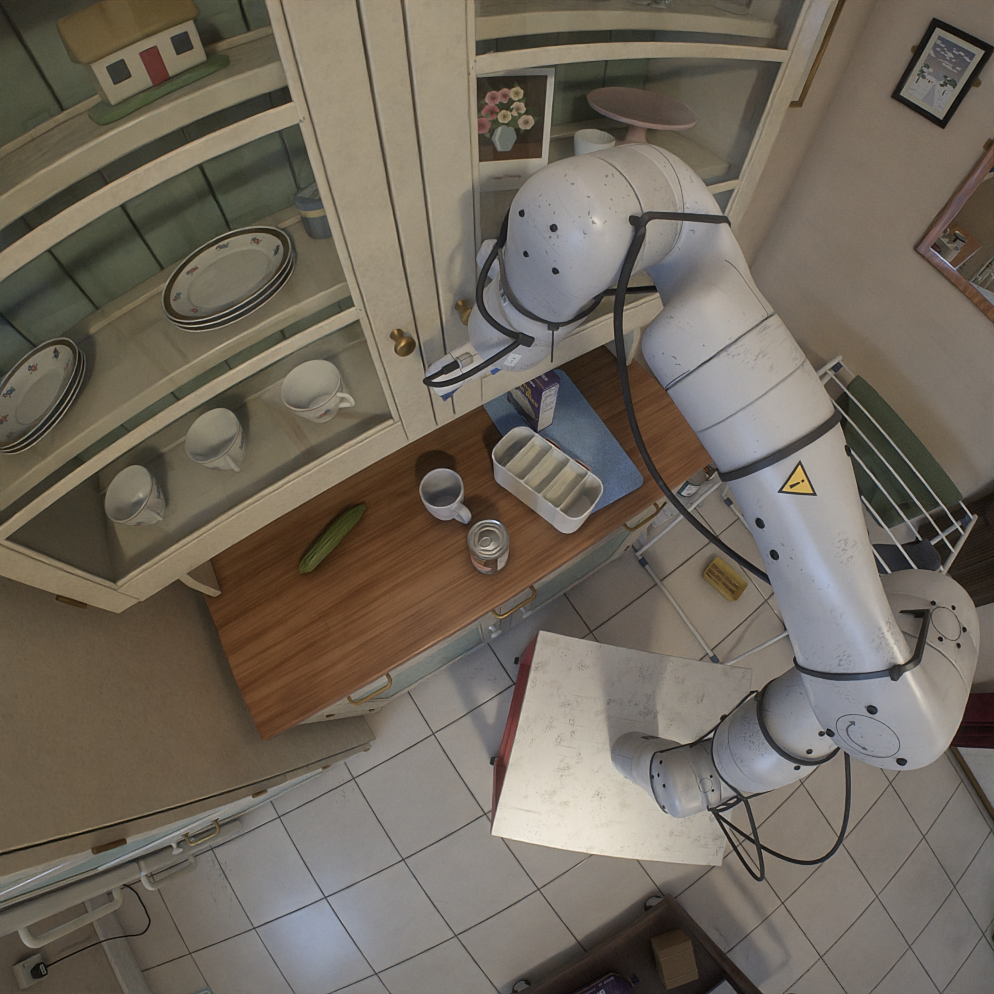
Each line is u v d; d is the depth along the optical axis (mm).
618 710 813
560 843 706
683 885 1267
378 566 895
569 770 766
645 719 804
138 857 815
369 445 583
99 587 451
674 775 489
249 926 1167
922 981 950
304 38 186
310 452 604
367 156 278
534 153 444
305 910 1217
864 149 845
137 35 172
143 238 419
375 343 449
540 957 1165
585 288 208
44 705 354
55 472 479
